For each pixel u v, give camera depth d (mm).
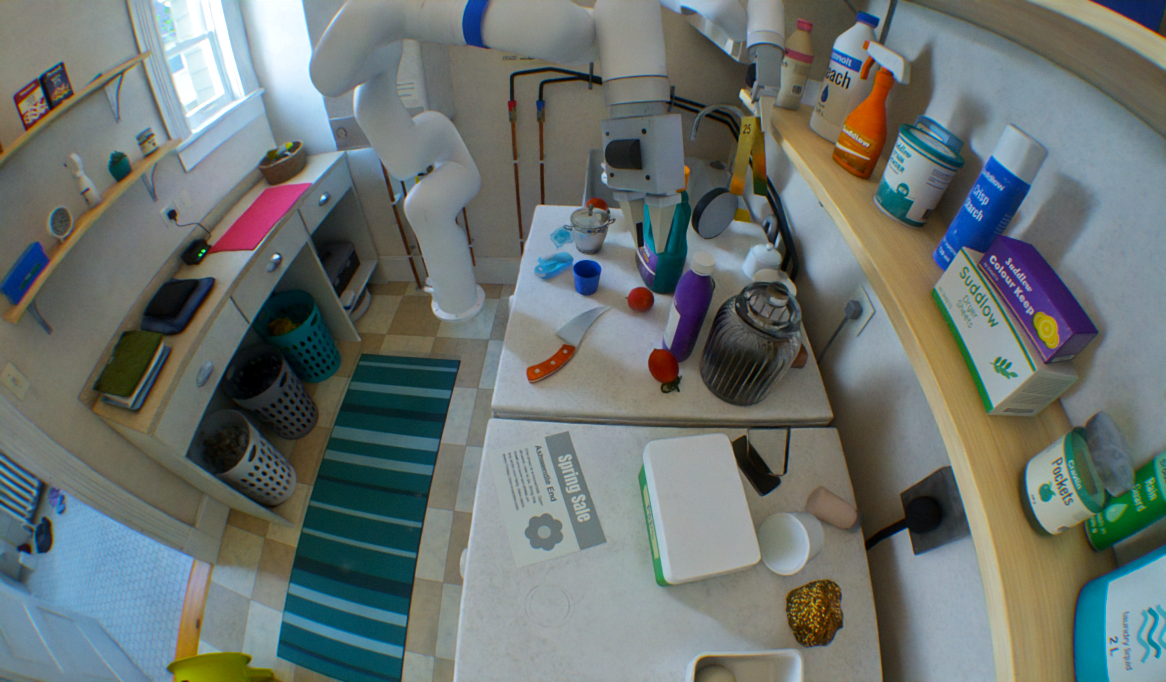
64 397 528
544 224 1104
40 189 351
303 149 1493
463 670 454
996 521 216
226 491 1002
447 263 755
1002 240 270
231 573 1156
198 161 1054
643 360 829
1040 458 216
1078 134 229
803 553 509
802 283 1073
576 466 678
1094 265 244
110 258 714
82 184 484
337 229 1964
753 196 1436
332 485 1506
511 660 472
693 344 799
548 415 757
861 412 772
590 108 1558
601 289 952
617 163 437
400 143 578
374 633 1154
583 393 772
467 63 1379
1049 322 222
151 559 1045
